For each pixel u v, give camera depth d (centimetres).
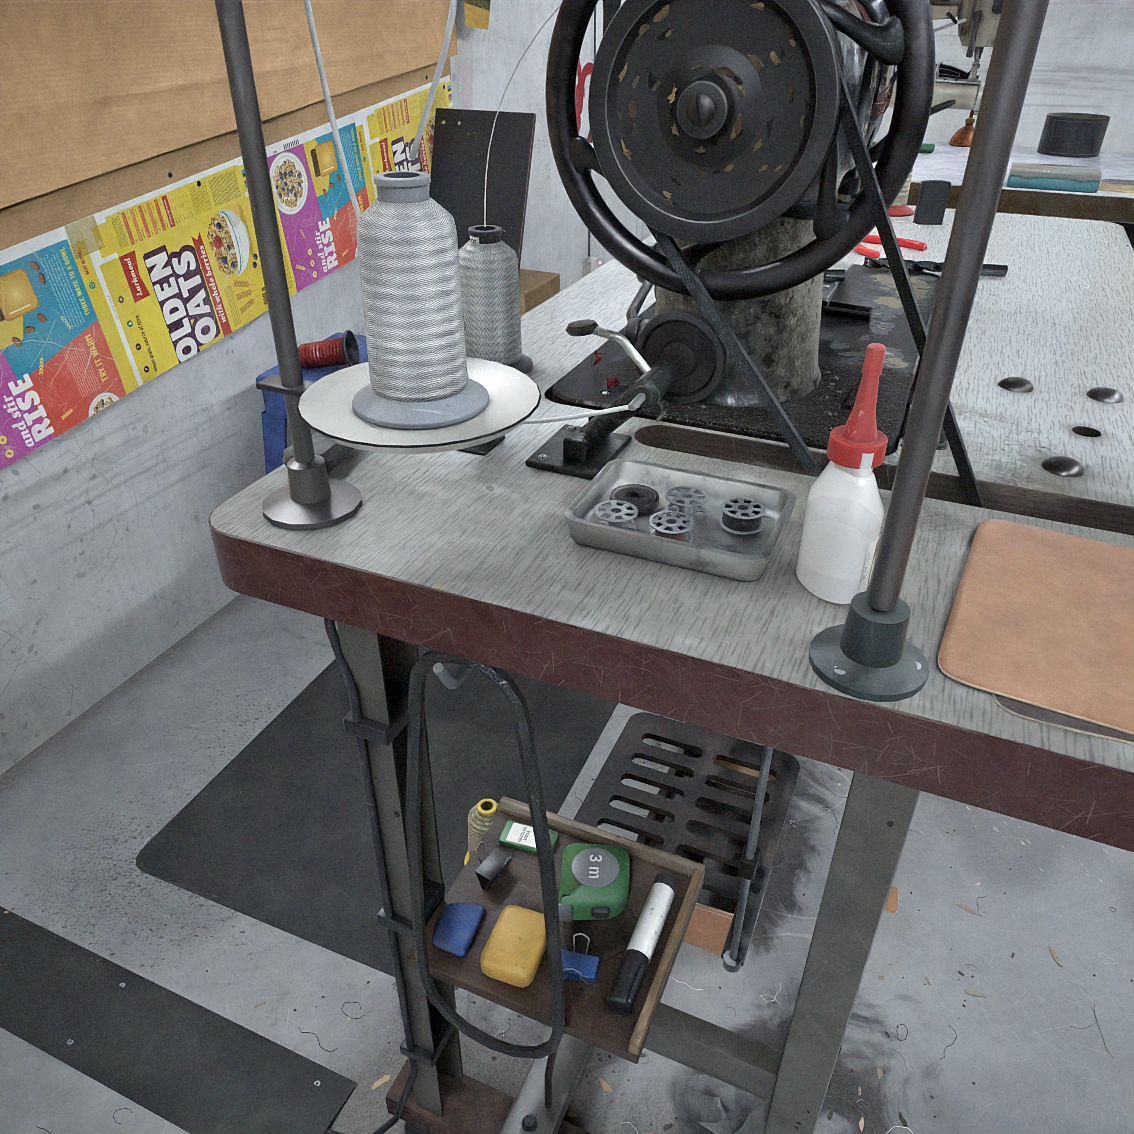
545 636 45.4
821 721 41.0
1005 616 44.7
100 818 131.3
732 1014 106.4
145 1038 102.8
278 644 166.7
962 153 181.9
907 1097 98.5
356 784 136.8
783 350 66.2
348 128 178.3
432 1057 84.6
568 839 84.3
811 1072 62.5
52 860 124.9
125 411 145.0
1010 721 38.6
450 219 42.0
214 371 160.9
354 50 173.7
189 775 138.6
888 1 48.5
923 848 127.4
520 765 140.3
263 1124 95.2
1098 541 50.9
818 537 45.0
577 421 65.8
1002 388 71.8
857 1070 100.9
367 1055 102.1
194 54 140.0
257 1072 99.8
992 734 37.9
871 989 109.2
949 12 159.7
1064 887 121.9
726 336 58.8
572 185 60.2
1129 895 120.9
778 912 118.4
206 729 147.3
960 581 47.3
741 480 53.9
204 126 144.6
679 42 51.0
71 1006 106.0
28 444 129.3
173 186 142.9
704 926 111.3
